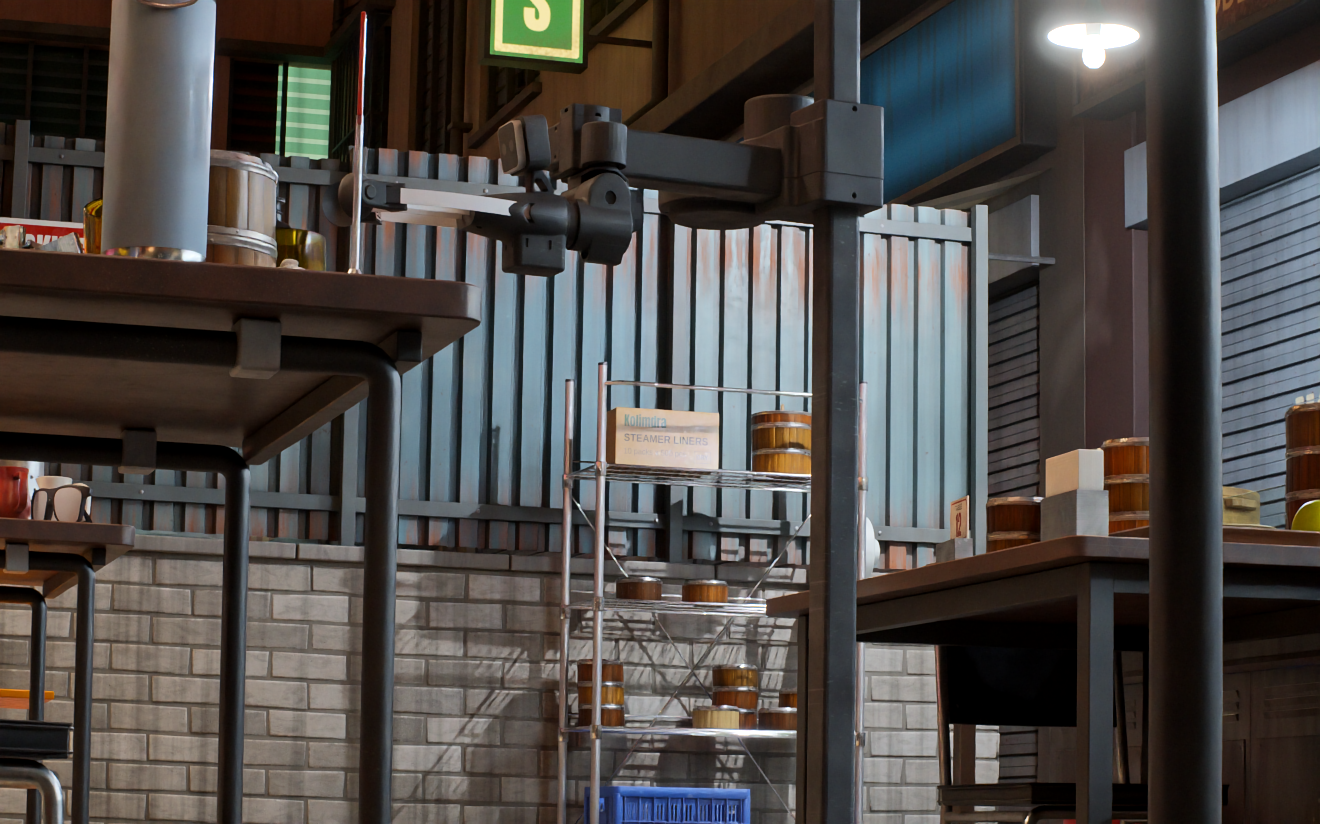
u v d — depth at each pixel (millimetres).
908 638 5180
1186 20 974
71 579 4212
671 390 8548
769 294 8733
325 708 8068
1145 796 4943
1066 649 5297
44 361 2351
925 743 8608
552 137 2859
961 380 8920
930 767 8606
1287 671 5530
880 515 8787
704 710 8082
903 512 8788
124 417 2670
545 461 8481
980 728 8668
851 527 2905
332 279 2093
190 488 8113
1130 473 4878
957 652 5310
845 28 2963
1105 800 4025
